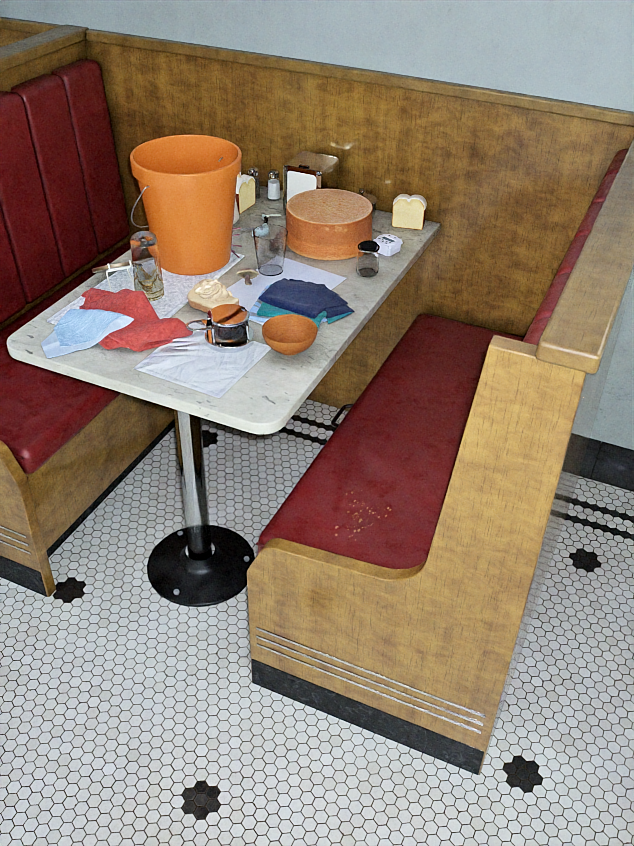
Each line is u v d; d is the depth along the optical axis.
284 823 1.800
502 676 1.668
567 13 1.975
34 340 1.877
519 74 2.098
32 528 2.114
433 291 2.530
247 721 1.991
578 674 2.112
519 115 2.137
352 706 1.944
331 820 1.808
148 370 1.794
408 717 1.879
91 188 2.644
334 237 2.160
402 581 1.633
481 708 1.752
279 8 2.258
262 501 2.576
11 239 2.391
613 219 1.532
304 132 2.413
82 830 1.776
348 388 2.878
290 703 2.032
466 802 1.845
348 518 1.868
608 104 2.050
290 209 2.202
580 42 1.999
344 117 2.337
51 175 2.469
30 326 1.922
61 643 2.151
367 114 2.305
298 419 2.895
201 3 2.341
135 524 2.488
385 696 1.866
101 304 1.932
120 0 2.438
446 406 2.195
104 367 1.801
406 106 2.247
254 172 2.447
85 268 2.863
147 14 2.428
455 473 1.425
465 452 1.391
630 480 2.624
